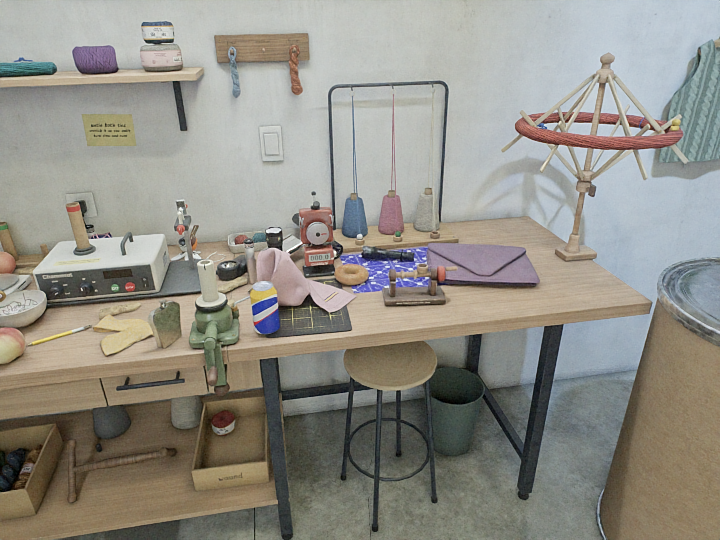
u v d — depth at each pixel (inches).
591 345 94.34
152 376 53.12
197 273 62.26
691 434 51.21
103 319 52.37
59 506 63.79
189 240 61.83
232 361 49.04
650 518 57.92
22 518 62.32
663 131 56.32
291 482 76.11
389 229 71.55
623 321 93.17
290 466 78.88
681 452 52.62
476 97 70.73
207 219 71.54
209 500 64.17
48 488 66.33
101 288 56.25
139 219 69.89
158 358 47.50
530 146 75.26
